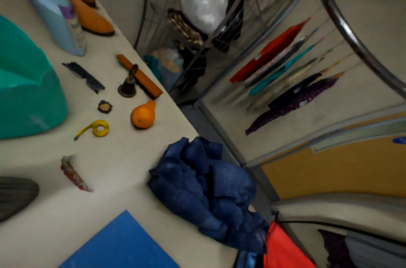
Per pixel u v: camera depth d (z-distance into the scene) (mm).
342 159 1263
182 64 1180
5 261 178
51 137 237
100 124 303
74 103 287
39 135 230
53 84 200
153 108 380
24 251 183
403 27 843
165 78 1212
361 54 745
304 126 1308
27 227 189
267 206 1995
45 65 226
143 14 911
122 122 353
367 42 888
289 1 915
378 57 893
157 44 1354
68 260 188
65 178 224
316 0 917
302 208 1720
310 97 773
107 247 212
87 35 395
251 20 1139
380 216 1289
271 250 363
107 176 274
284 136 1500
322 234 1579
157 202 320
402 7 830
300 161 1556
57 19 283
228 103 1751
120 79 404
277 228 415
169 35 1332
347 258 1373
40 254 187
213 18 782
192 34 855
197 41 877
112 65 405
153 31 1150
